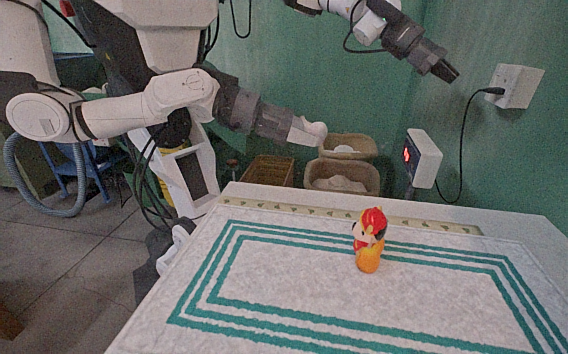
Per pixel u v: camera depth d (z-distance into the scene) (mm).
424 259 402
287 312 324
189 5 531
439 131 1039
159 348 286
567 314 327
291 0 796
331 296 344
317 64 1593
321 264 391
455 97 931
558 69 509
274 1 1470
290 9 1475
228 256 402
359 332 304
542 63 550
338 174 1421
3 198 1973
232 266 385
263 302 336
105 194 1938
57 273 1389
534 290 357
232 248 416
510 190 606
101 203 1934
